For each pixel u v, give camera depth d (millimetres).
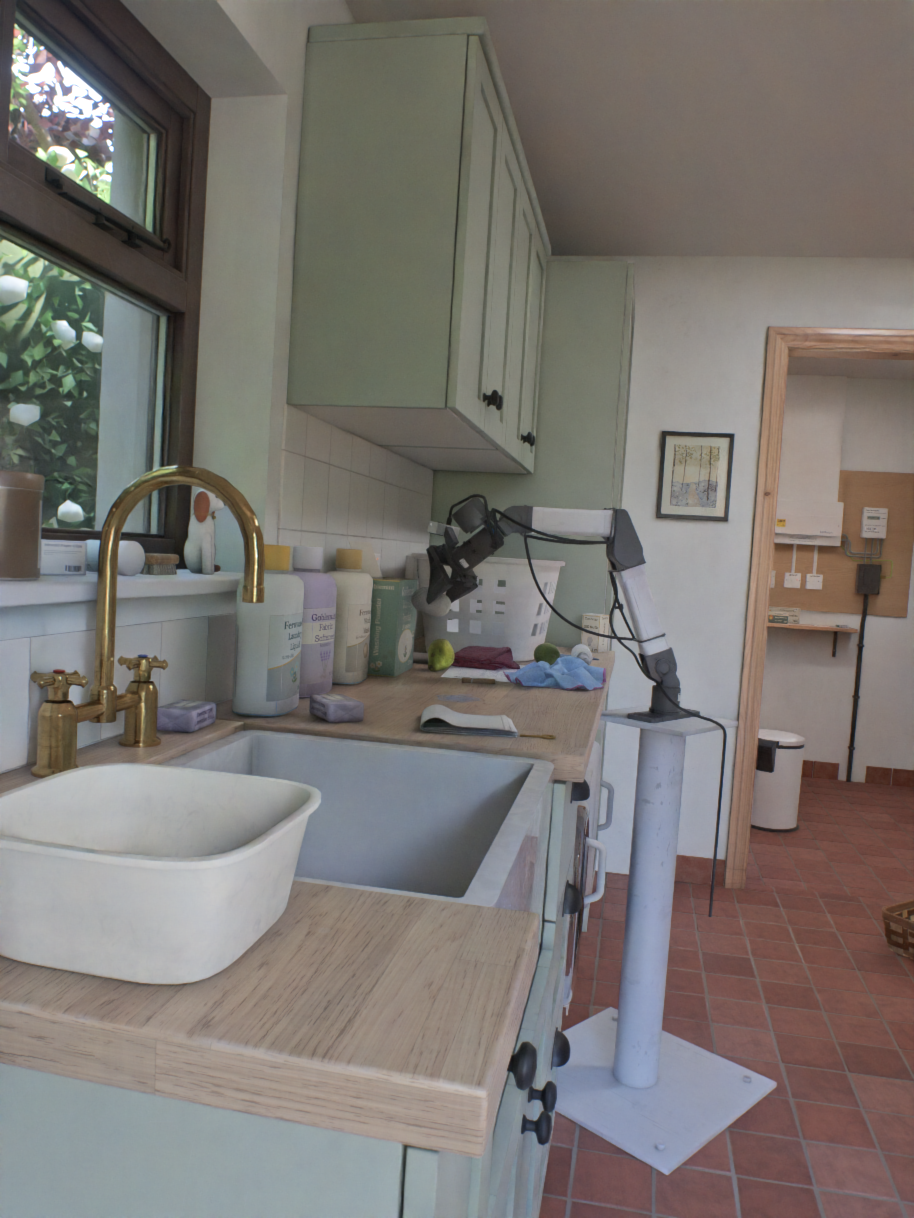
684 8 1855
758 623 3368
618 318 2852
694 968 2722
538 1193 1465
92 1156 524
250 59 1538
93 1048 516
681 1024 2379
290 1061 492
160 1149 515
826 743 5373
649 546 3451
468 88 1659
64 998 536
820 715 5372
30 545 1032
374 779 1338
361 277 1714
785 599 5362
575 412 2893
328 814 1354
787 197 2776
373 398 1721
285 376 1748
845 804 4803
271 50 1573
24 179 1211
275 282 1677
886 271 3238
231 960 589
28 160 1239
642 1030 2042
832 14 1836
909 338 3216
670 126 2374
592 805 2419
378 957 619
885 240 3071
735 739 3423
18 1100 533
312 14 1737
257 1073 496
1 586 955
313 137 1719
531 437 2564
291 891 728
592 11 1888
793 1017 2449
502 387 2244
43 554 1178
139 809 745
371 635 1999
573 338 2883
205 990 558
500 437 2227
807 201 2795
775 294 3317
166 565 1427
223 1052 500
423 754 1322
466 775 1311
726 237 3153
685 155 2538
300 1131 497
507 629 2396
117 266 1434
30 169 1244
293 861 669
